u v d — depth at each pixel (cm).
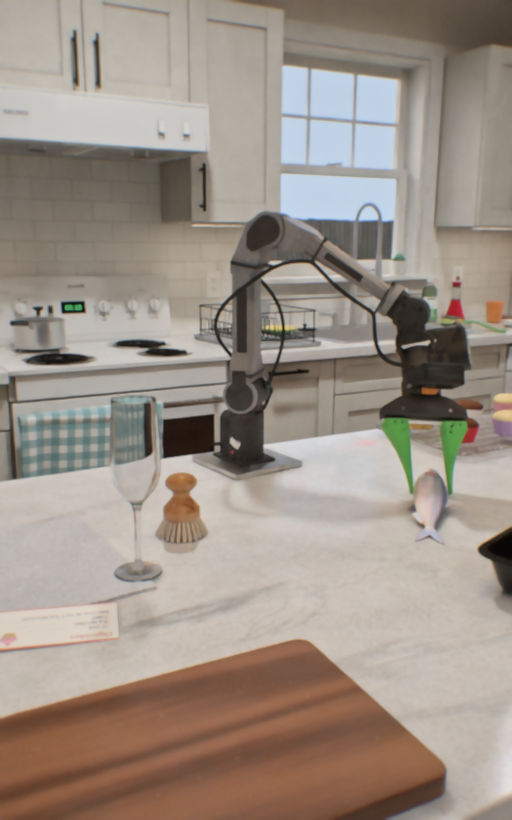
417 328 119.8
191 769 57.1
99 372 248.1
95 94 245.1
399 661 75.1
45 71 253.1
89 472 134.3
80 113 244.0
